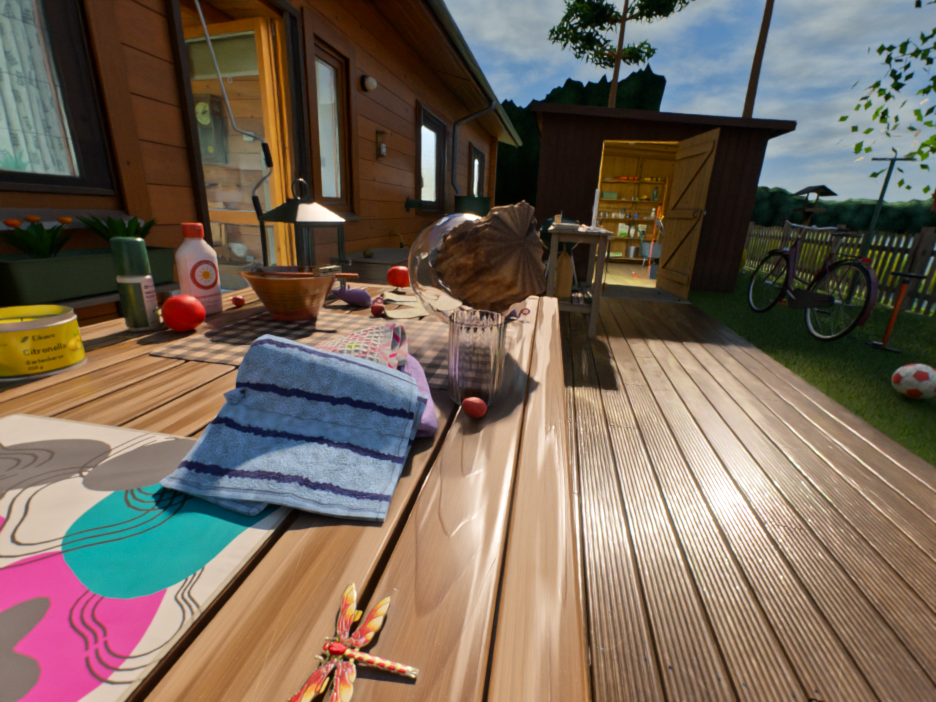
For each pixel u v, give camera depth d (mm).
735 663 952
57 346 518
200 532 284
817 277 3871
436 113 5667
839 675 940
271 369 372
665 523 1380
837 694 901
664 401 2310
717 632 1021
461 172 7348
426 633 224
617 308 4613
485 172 9532
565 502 332
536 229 6265
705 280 5995
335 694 190
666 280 5772
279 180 2910
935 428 2143
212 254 802
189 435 406
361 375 384
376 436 361
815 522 1419
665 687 897
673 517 1409
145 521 291
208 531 285
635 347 3251
